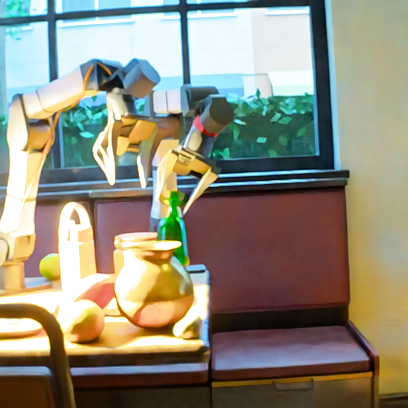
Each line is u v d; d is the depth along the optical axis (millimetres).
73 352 1092
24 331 1165
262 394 1913
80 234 1511
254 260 2291
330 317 2362
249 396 1914
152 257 1169
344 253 2294
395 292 2386
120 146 1355
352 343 2058
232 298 2288
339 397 1914
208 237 2295
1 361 1091
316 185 2275
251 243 2290
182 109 1512
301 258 2286
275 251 2289
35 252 2295
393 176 2358
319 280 2284
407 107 2341
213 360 1991
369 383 1911
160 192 1453
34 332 1182
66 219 1506
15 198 1550
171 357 1091
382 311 2391
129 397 1914
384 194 2362
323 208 2292
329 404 1915
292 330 2236
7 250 1561
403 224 2369
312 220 2289
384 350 2401
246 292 2286
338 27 2322
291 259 2287
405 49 2326
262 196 2296
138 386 1937
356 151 2352
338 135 2348
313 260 2287
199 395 1914
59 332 682
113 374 1901
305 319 2362
